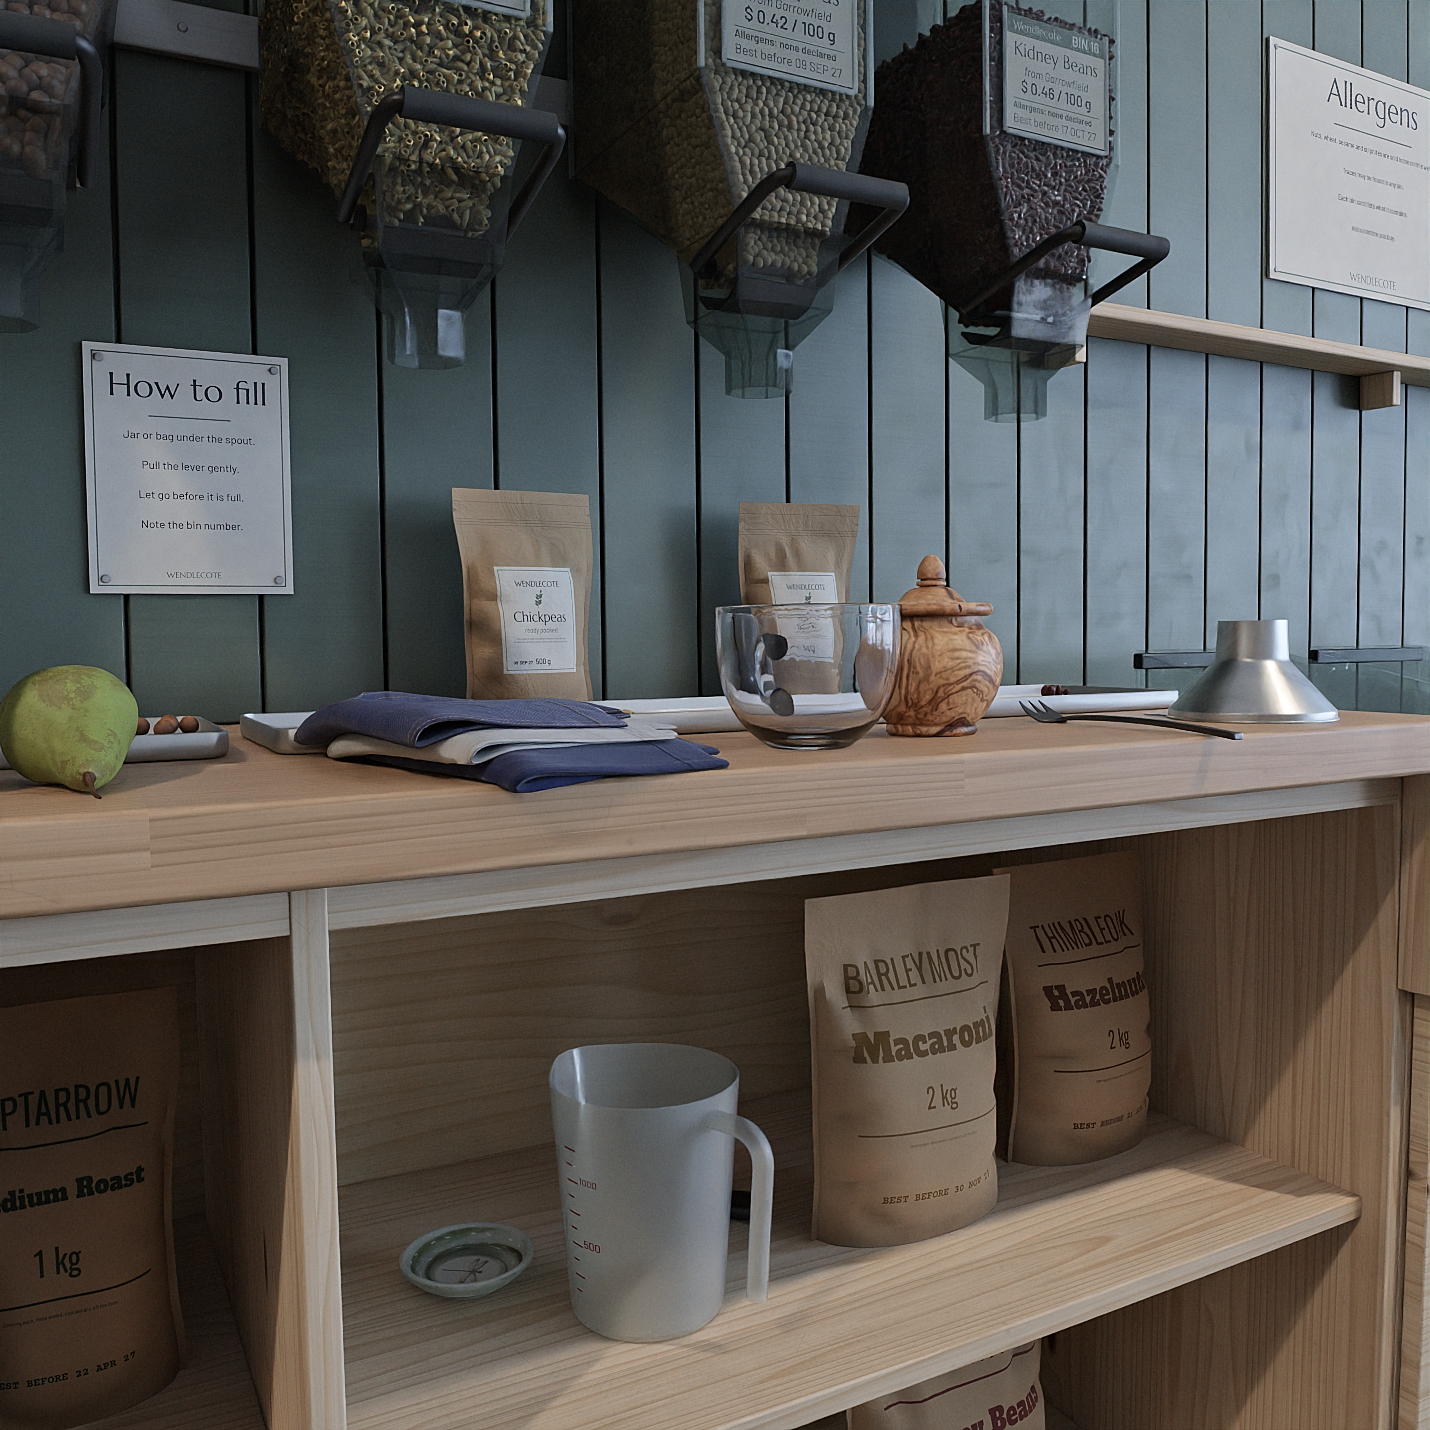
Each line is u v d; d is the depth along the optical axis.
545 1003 1.146
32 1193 0.722
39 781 0.582
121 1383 0.744
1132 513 1.462
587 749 0.614
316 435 1.019
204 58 0.955
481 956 1.115
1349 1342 1.031
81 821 0.491
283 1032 0.608
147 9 0.933
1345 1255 1.033
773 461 1.226
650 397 1.161
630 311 1.147
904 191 0.864
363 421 1.037
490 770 0.577
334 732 0.676
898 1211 0.946
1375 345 1.665
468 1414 0.745
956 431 1.332
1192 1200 1.017
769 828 0.643
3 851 0.478
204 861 0.514
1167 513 1.489
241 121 0.980
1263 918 1.096
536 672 1.020
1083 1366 1.309
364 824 0.544
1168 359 1.479
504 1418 0.741
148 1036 0.773
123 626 0.958
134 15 0.929
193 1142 1.005
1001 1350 0.834
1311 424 1.613
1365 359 1.543
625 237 1.141
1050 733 0.834
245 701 1.002
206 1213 1.007
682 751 0.644
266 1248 0.697
